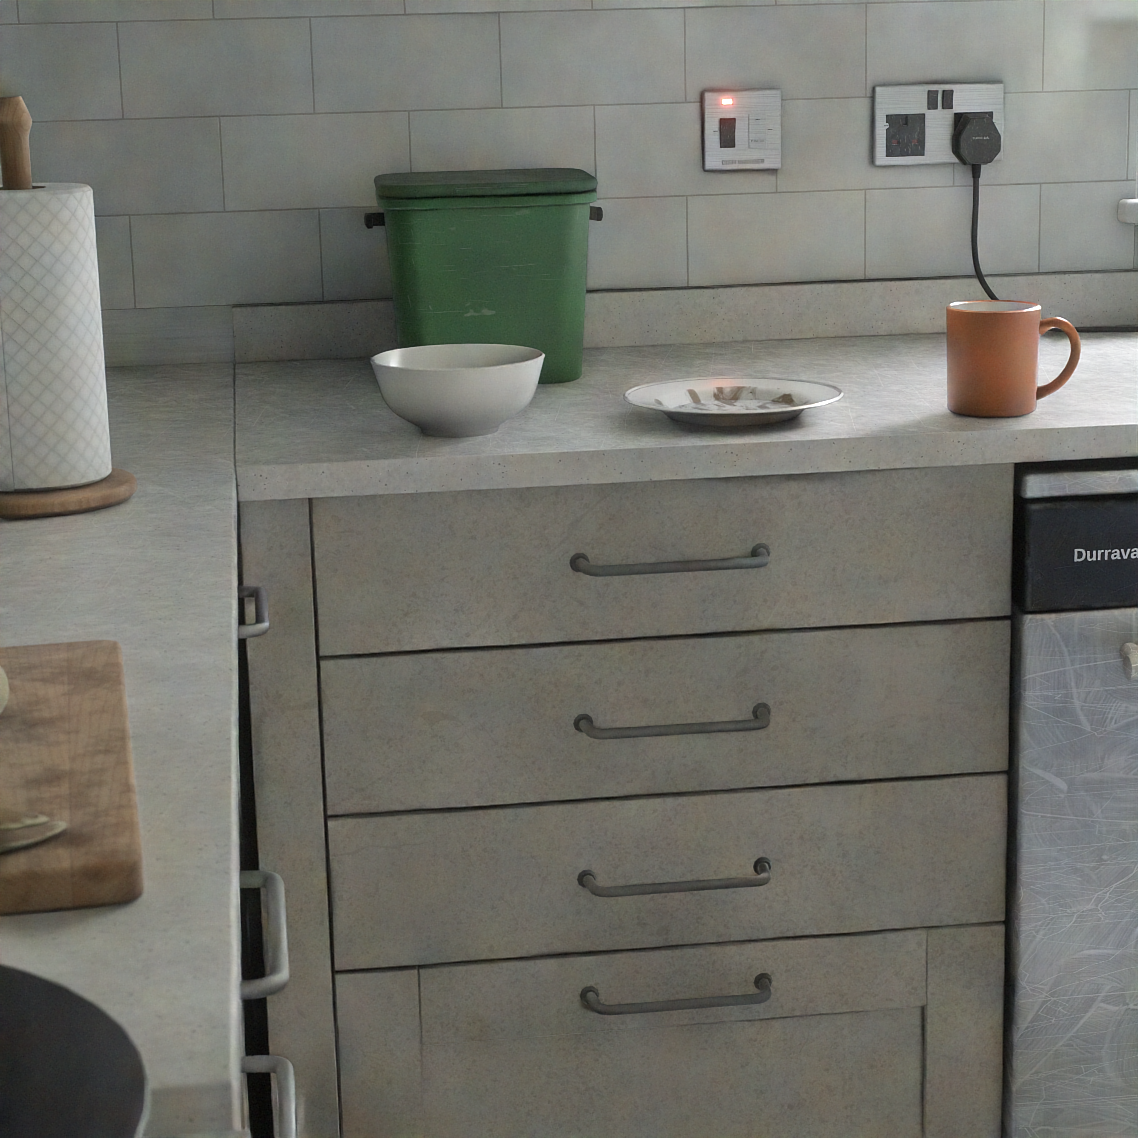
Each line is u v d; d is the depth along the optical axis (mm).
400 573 2046
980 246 2663
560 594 2070
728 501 2072
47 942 978
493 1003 2146
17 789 1108
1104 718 2145
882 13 2591
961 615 2124
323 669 2056
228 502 1843
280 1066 1345
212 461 2012
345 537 2033
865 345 2587
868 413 2166
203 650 1418
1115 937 2195
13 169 1803
